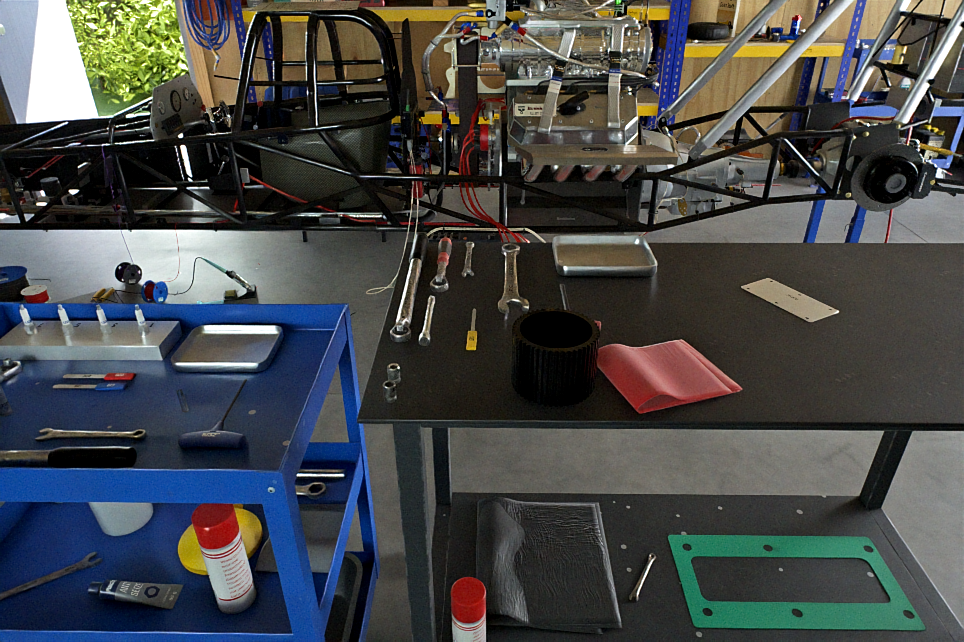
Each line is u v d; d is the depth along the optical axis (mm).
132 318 1272
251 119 3227
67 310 1266
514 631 1362
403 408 905
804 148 3237
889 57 4041
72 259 3504
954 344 1038
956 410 894
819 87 4587
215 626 1103
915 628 1360
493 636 1353
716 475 2065
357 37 4530
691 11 4411
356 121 2695
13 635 1042
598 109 2638
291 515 899
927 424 872
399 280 1246
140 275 3260
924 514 1920
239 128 2712
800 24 4438
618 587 1453
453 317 1123
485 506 1636
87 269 3396
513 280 1224
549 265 1299
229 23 4146
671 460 2126
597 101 2648
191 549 1200
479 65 2742
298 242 3682
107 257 3523
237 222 2912
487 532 1555
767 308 1143
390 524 1901
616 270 1242
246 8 3956
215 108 3266
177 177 3465
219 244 3665
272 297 3116
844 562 1507
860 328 1082
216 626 1103
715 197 3003
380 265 3414
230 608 1116
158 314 1267
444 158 2939
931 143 4343
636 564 1506
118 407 1069
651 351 1017
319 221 2932
